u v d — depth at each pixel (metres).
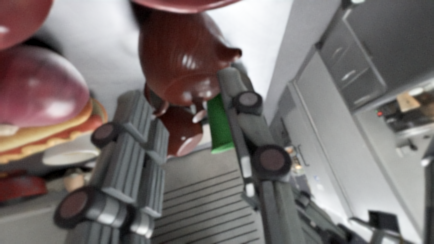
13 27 0.068
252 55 0.273
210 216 0.745
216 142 0.325
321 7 1.551
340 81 1.826
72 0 0.136
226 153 0.803
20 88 0.131
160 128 0.131
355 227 2.482
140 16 0.161
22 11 0.068
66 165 0.496
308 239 0.207
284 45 1.913
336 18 1.702
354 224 2.480
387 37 1.263
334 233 0.217
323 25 1.796
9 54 0.131
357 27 1.465
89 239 0.063
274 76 2.565
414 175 1.646
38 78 0.136
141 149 0.099
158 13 0.142
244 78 0.304
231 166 0.788
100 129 0.091
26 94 0.133
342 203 2.422
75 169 0.523
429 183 0.262
